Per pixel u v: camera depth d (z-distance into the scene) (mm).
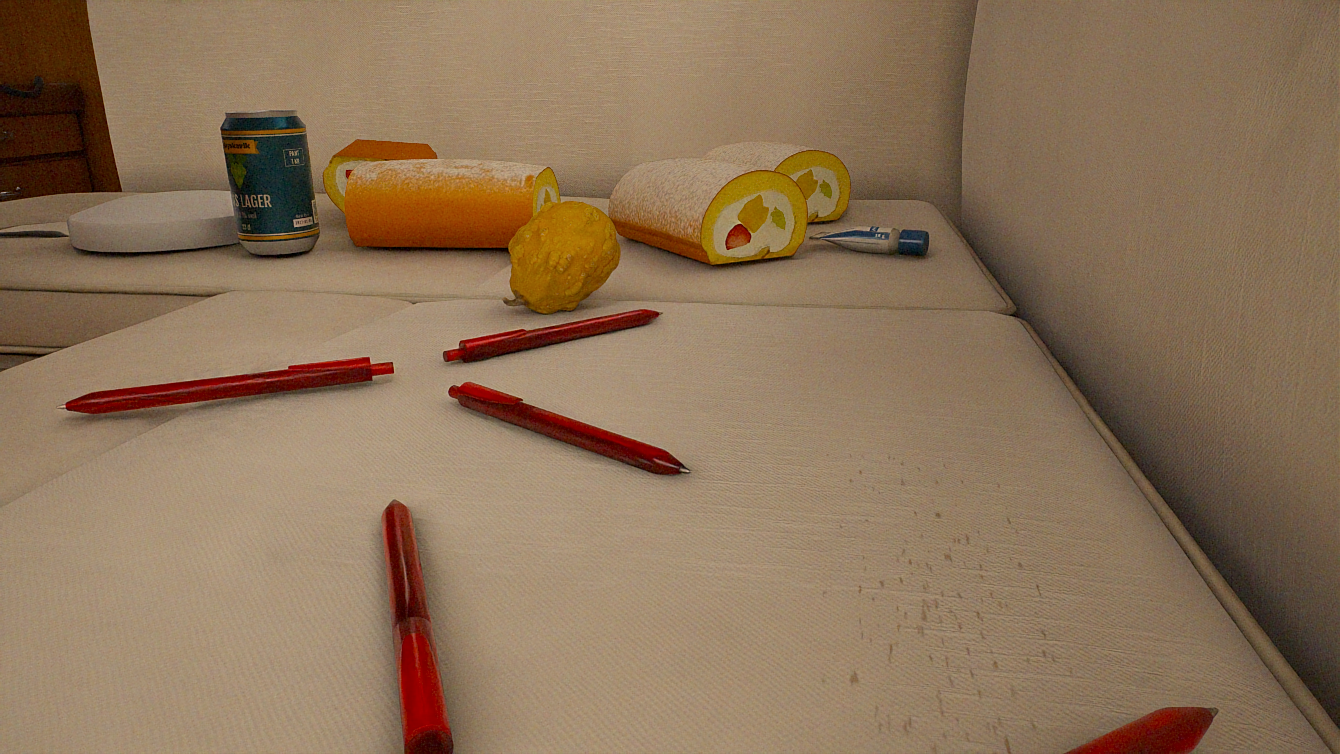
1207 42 364
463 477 345
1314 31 281
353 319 597
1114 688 227
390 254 793
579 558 289
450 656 240
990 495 330
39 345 765
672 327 547
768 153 904
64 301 745
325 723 215
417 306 639
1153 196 410
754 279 685
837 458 359
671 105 1155
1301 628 292
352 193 781
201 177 1306
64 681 229
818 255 760
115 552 290
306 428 392
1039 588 271
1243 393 320
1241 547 332
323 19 1206
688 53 1134
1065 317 567
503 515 316
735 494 328
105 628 251
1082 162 525
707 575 278
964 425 399
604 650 243
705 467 351
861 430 389
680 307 605
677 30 1132
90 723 214
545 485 338
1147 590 273
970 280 675
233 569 281
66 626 252
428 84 1199
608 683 229
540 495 330
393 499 316
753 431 387
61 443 383
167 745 207
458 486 337
